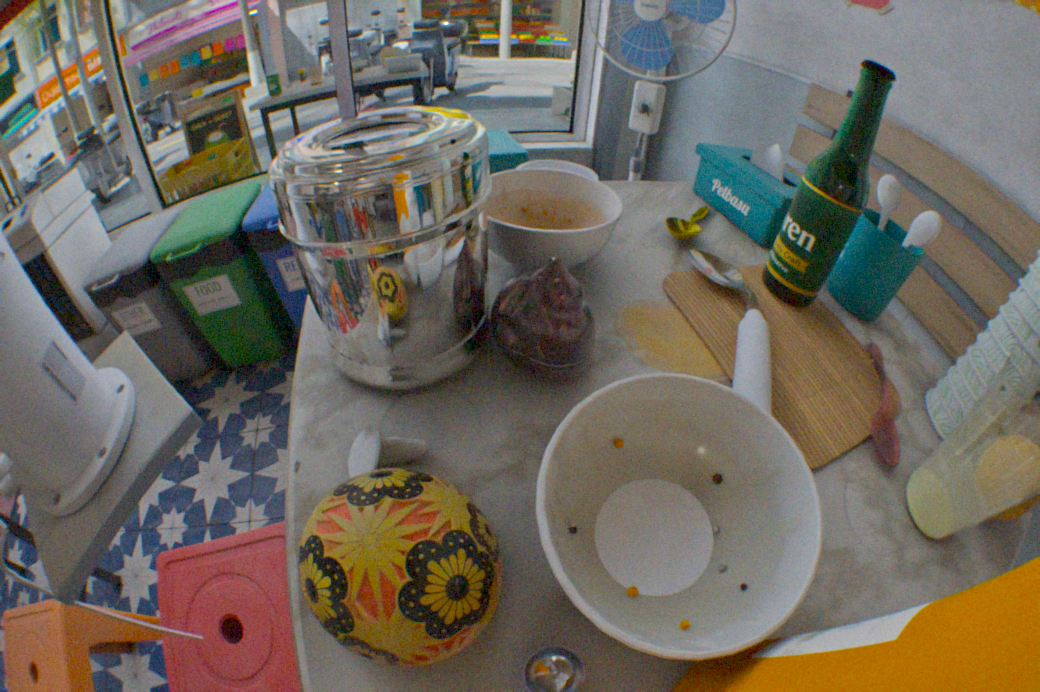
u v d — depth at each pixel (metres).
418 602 0.106
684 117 1.163
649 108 0.935
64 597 0.088
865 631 0.062
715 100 0.992
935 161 0.404
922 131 0.431
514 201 0.332
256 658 0.302
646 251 0.347
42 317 0.104
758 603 0.118
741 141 0.959
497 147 1.015
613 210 0.294
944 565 0.143
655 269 0.328
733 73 0.875
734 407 0.166
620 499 0.180
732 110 0.943
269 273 0.945
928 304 0.509
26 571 0.436
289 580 0.148
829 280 0.333
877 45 0.429
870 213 0.291
